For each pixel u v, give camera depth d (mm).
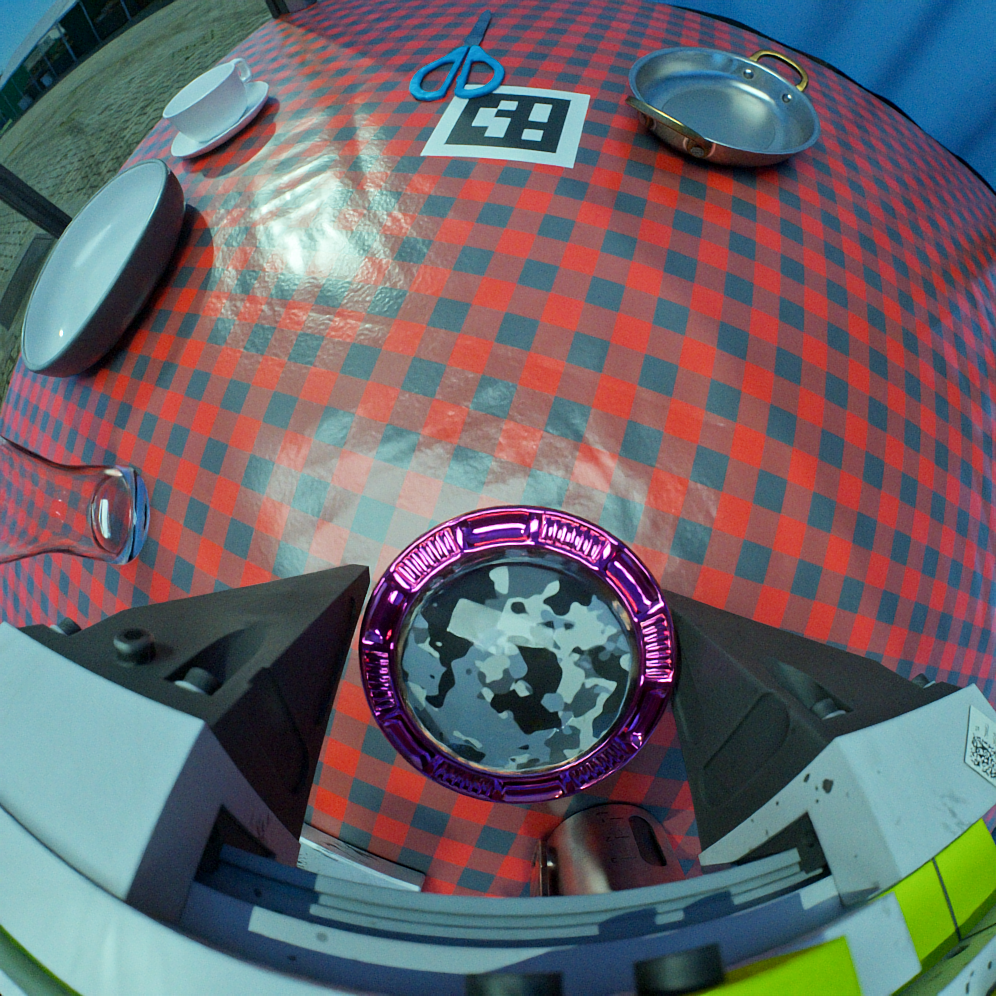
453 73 191
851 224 168
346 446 169
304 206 187
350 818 151
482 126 186
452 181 182
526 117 185
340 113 197
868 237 166
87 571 173
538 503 162
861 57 156
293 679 53
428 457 166
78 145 1441
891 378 157
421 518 164
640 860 105
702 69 176
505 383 167
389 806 151
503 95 189
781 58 146
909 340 158
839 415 157
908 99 164
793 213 170
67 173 1370
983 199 166
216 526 169
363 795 152
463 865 146
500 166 181
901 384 156
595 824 131
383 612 78
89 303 188
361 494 166
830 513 153
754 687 52
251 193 193
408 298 175
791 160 175
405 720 75
